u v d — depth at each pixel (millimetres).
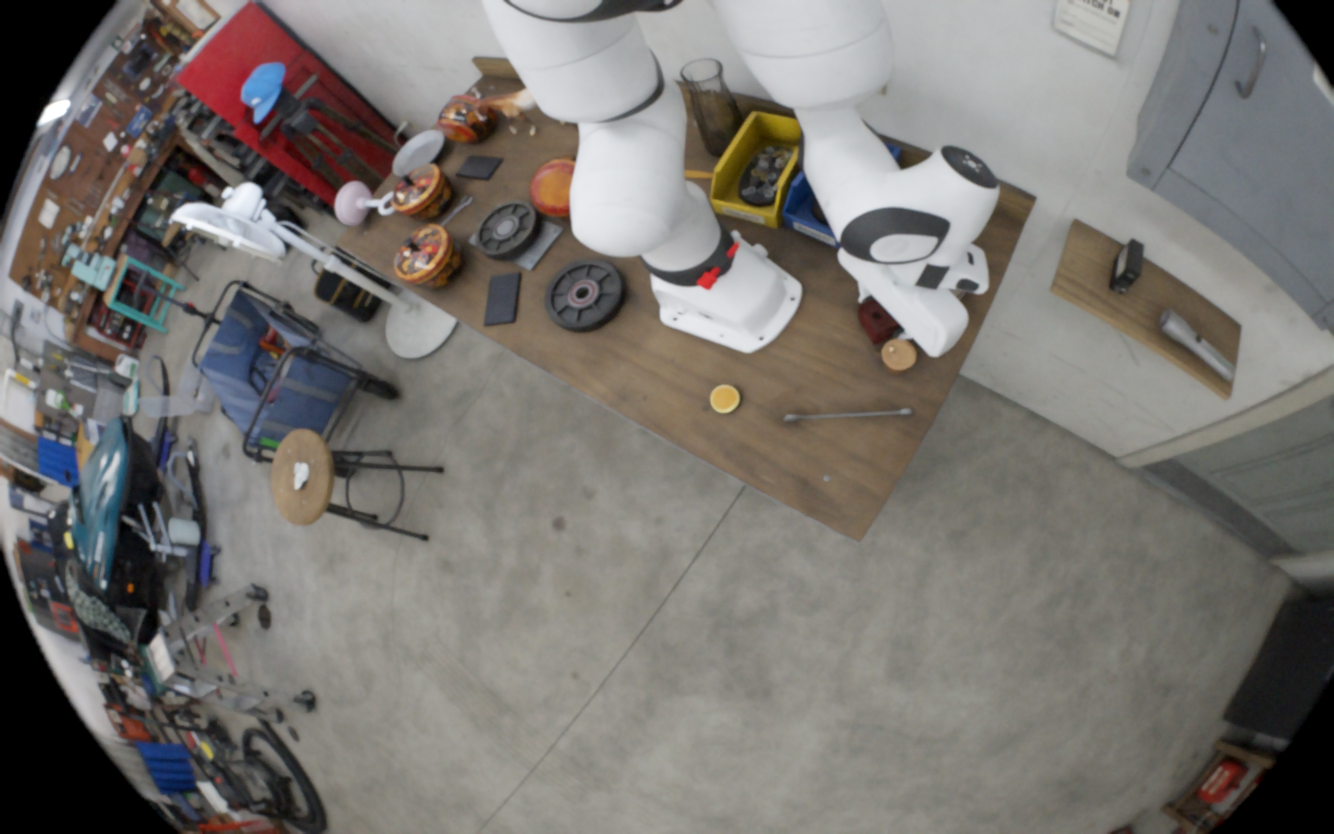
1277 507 836
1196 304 608
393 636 1772
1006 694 1272
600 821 1397
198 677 1225
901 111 729
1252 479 871
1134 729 1061
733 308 767
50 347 2113
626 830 1369
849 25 270
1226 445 876
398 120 1975
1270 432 689
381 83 1603
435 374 2043
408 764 1592
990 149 691
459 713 1626
